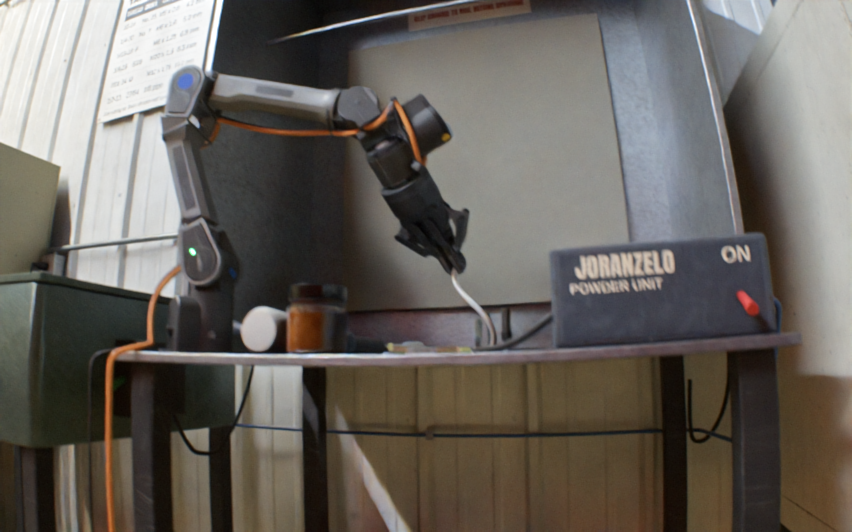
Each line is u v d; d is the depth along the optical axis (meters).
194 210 0.717
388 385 1.135
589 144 1.057
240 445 1.186
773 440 0.433
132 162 1.472
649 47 1.000
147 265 1.392
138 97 1.513
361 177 1.183
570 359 0.485
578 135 1.067
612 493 0.965
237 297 0.916
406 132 0.718
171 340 0.661
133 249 1.420
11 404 0.609
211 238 0.689
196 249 0.685
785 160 0.686
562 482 0.999
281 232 1.083
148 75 1.521
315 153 1.251
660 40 0.885
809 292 0.636
